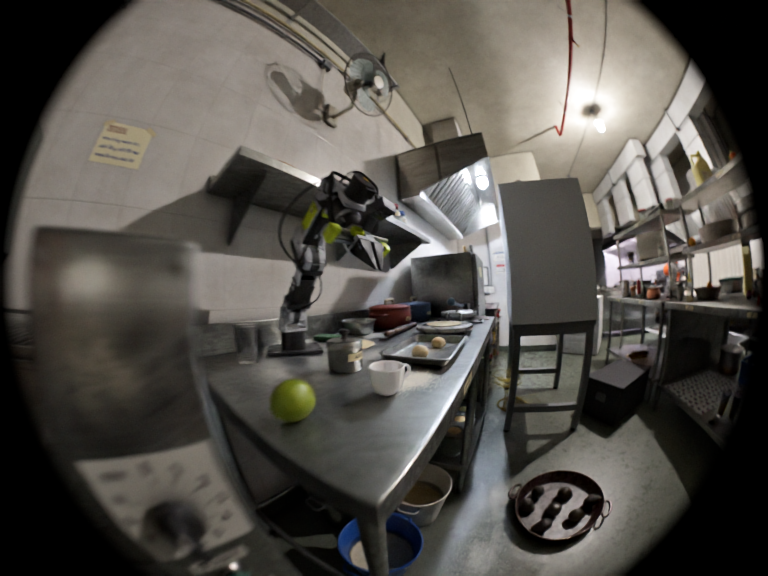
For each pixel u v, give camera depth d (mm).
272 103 738
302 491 726
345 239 406
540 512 434
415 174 1717
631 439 512
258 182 542
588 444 724
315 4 591
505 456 941
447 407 301
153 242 73
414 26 1089
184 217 495
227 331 590
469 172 2087
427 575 274
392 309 1118
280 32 628
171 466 54
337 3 788
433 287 1669
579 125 1901
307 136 948
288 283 865
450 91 1974
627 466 357
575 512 302
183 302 88
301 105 892
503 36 997
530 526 379
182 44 246
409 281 1879
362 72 812
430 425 256
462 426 1070
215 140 549
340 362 479
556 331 1098
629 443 496
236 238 668
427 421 267
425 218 2269
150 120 304
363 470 172
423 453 208
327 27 824
